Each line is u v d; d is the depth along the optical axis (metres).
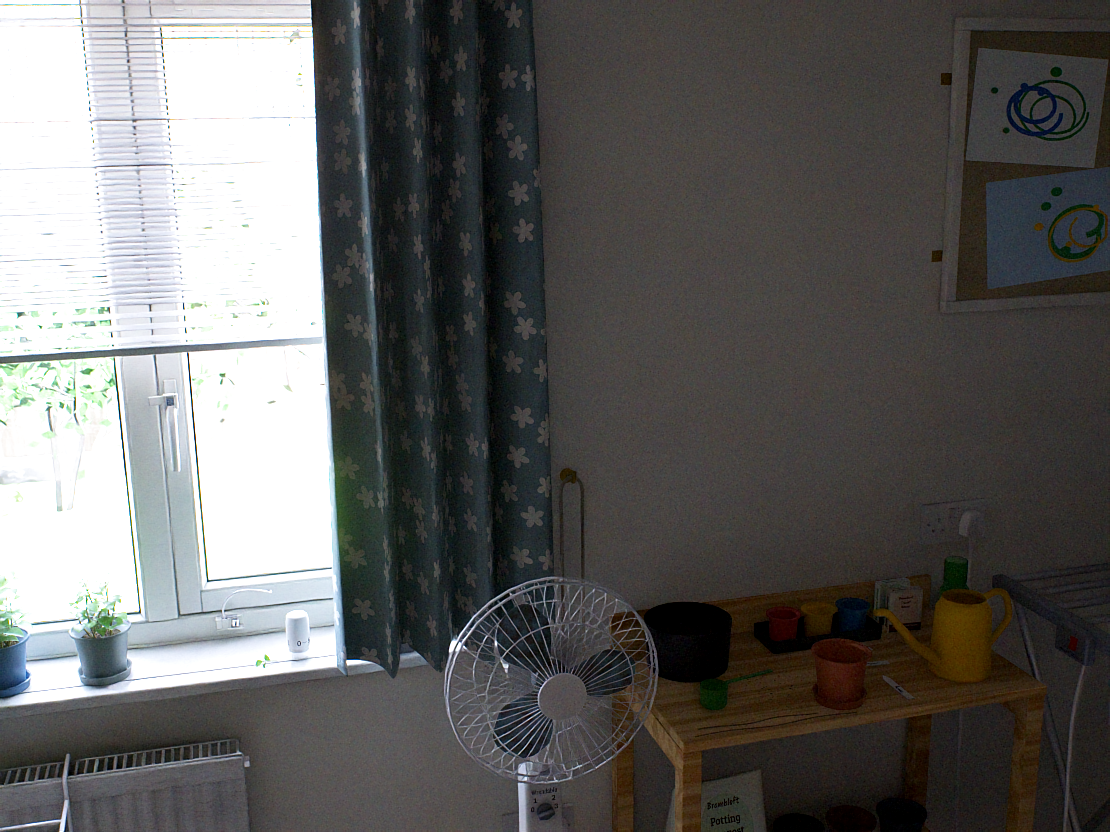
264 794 2.284
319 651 2.273
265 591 2.318
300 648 2.231
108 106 1.999
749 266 2.308
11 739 2.135
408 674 2.307
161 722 2.200
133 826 2.132
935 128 2.347
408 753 2.344
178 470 2.211
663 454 2.346
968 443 2.524
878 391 2.441
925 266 2.407
